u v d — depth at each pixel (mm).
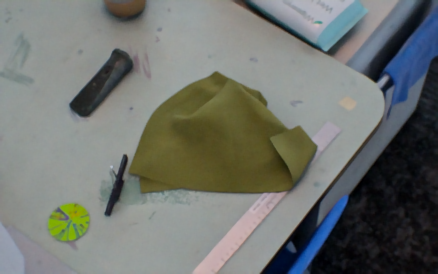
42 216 1087
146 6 1286
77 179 1116
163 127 1155
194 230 1065
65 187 1110
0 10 1294
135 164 1119
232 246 1049
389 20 1313
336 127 1143
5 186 1116
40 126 1168
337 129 1141
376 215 1810
